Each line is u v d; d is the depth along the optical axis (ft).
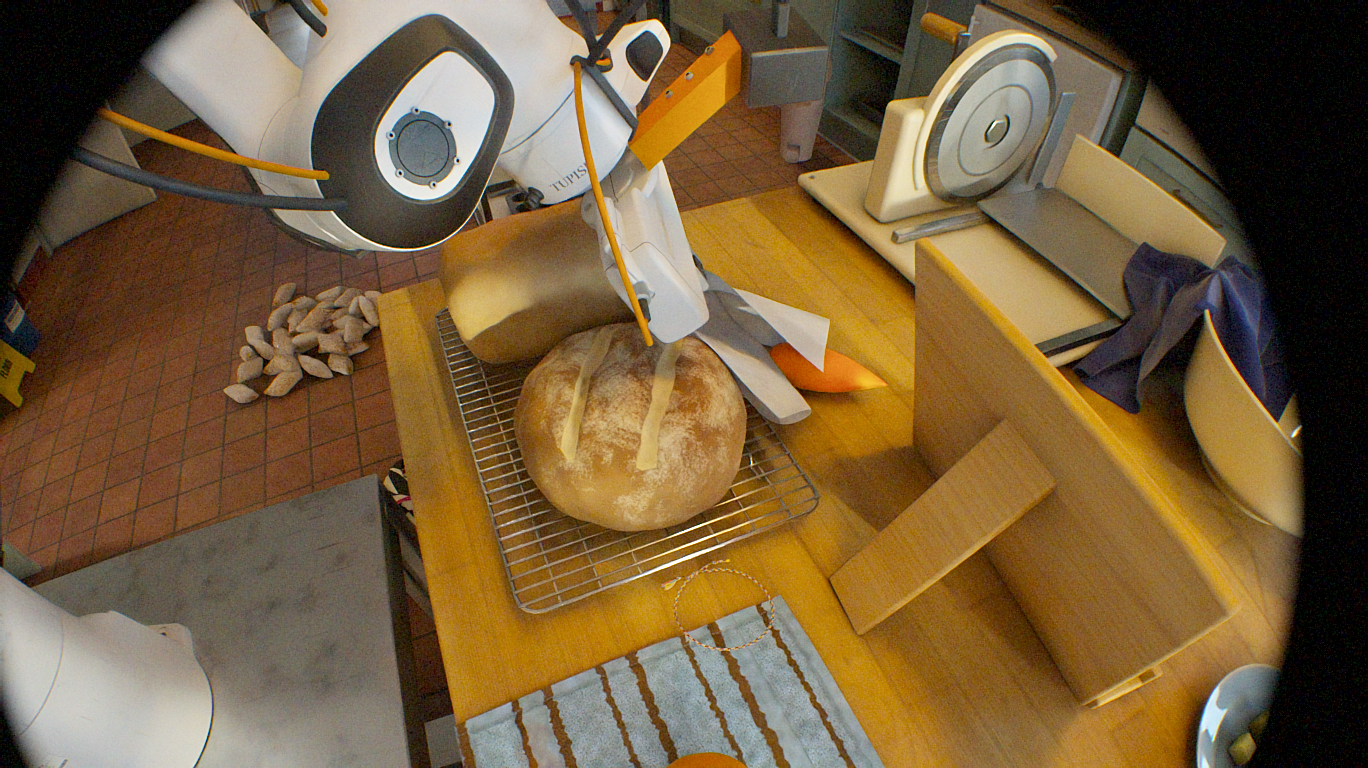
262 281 7.647
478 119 0.854
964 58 1.689
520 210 6.866
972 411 1.161
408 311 2.180
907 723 1.248
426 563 1.549
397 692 1.430
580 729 1.272
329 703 1.419
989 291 1.925
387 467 5.575
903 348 1.917
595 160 1.071
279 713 1.408
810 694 1.286
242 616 1.569
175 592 1.623
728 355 1.559
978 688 1.278
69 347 7.286
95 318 7.627
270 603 1.589
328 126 0.762
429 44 0.769
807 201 2.476
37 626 0.978
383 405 6.062
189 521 5.348
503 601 1.473
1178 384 1.776
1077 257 1.927
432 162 0.840
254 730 1.384
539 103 0.963
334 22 0.747
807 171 8.413
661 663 1.346
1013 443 1.016
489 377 1.859
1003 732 1.218
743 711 1.274
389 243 0.903
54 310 7.980
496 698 1.334
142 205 9.677
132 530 5.328
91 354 7.107
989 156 2.022
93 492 5.654
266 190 1.024
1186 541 0.668
